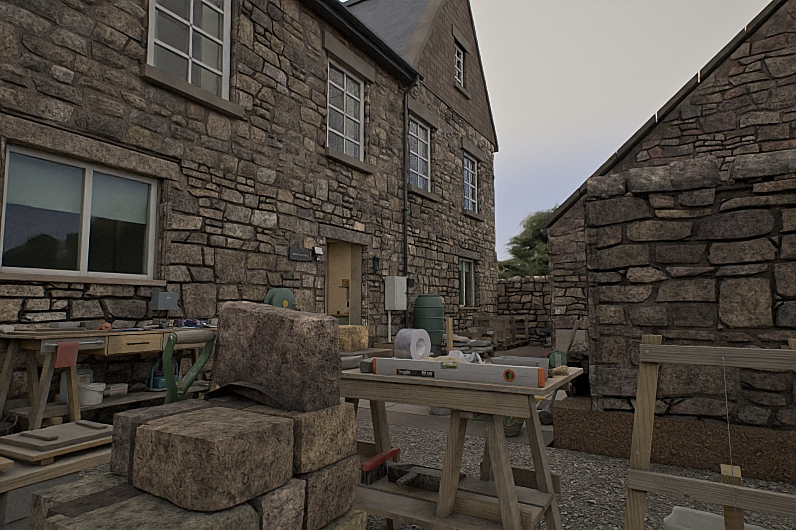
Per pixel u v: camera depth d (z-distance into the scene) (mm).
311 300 6825
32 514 959
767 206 2989
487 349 9686
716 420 3015
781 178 2942
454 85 11479
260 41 6247
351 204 7803
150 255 4948
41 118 4099
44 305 4019
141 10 4874
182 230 5157
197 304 5235
